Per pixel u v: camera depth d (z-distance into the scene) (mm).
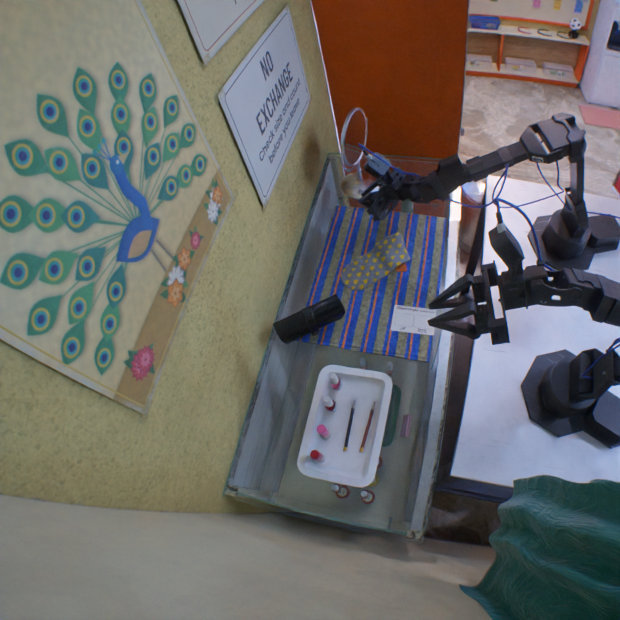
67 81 322
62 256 365
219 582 312
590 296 447
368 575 499
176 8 455
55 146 330
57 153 334
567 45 2468
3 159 277
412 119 1237
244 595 294
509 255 454
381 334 928
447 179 770
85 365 413
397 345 906
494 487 1300
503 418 798
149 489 555
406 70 1075
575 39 2313
